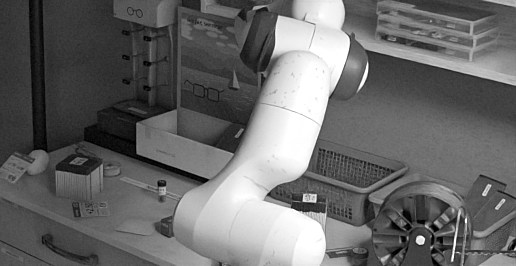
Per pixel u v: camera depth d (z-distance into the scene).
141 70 2.941
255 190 1.675
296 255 1.573
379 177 2.667
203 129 2.802
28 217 2.608
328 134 2.732
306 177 2.524
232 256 1.624
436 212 2.101
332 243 2.403
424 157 2.568
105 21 3.138
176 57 2.840
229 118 2.734
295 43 1.735
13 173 2.670
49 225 2.563
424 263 2.127
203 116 2.789
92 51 3.206
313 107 1.654
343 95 1.774
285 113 1.639
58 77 3.336
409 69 2.531
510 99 2.383
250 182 1.654
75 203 2.543
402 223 2.130
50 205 2.536
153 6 2.737
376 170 2.667
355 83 1.759
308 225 1.592
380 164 2.617
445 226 2.106
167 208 2.548
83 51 3.232
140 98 2.972
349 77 1.752
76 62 3.265
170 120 2.832
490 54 2.290
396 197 2.143
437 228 2.141
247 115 2.693
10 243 2.686
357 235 2.446
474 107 2.447
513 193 2.440
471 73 2.203
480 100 2.433
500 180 2.453
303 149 1.649
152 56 2.873
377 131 2.635
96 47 3.191
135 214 2.508
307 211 2.389
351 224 2.494
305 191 2.547
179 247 2.355
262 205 1.630
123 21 3.090
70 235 2.521
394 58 2.549
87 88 3.263
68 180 2.559
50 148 3.452
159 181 2.565
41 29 2.912
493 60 2.246
